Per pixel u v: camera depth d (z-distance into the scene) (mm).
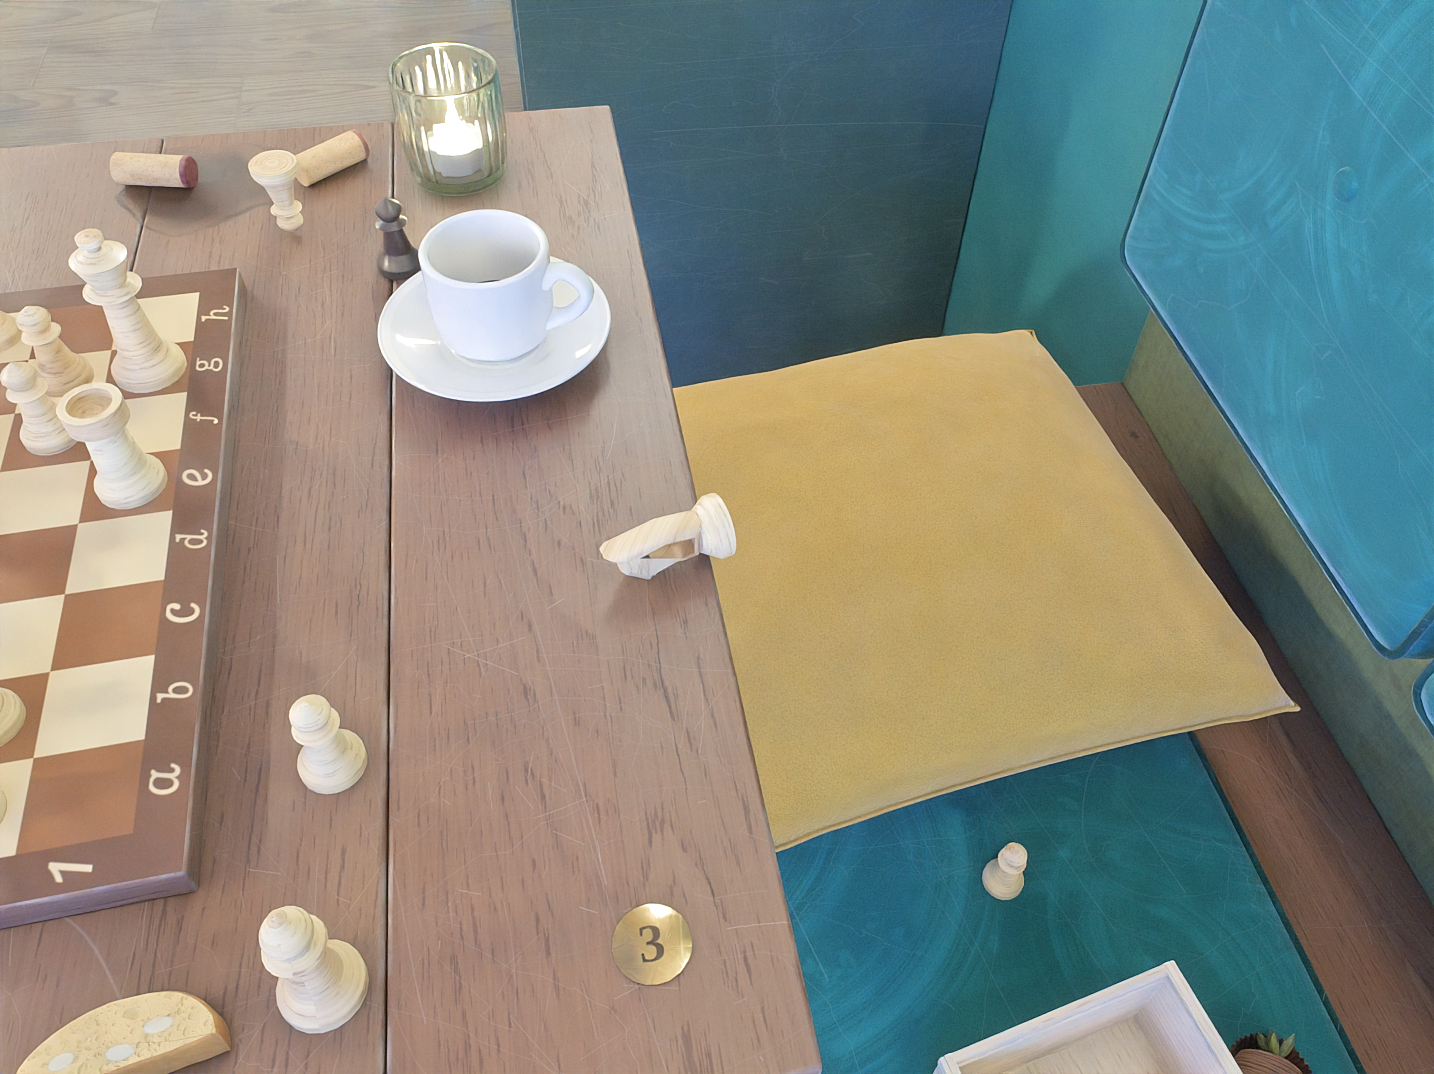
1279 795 820
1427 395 638
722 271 1516
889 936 690
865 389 833
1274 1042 631
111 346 568
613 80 1287
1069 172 1226
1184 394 998
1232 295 806
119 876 393
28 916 393
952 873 717
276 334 601
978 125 1422
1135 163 1092
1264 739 849
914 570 720
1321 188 703
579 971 393
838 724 672
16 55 2215
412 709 458
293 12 2362
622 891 412
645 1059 375
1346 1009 724
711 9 1247
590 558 510
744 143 1379
